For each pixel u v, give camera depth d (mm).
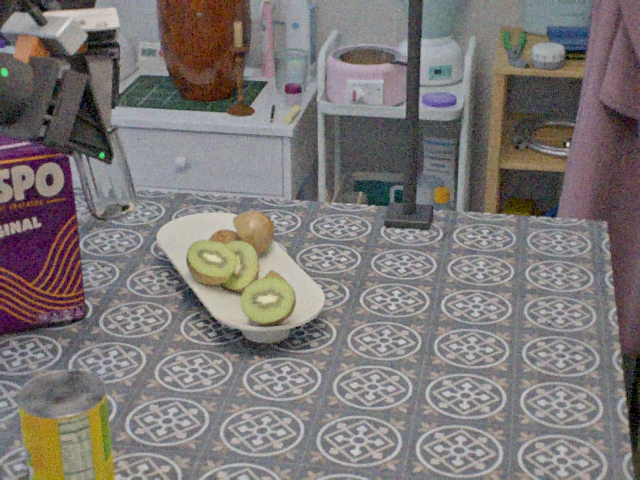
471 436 1125
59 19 1031
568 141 2443
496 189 2418
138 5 2760
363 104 2320
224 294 1339
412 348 1274
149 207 1623
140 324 1325
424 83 2475
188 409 1169
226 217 1494
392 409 1167
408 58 1479
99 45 1205
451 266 1454
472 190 2800
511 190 2782
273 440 1120
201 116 2420
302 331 1309
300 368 1238
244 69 2501
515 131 2535
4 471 1078
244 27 2434
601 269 1444
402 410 1165
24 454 1102
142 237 1535
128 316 1342
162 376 1225
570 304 1363
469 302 1369
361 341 1288
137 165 2469
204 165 2439
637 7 1856
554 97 2666
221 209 1615
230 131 2382
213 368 1239
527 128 2539
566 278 1423
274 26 2720
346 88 2324
